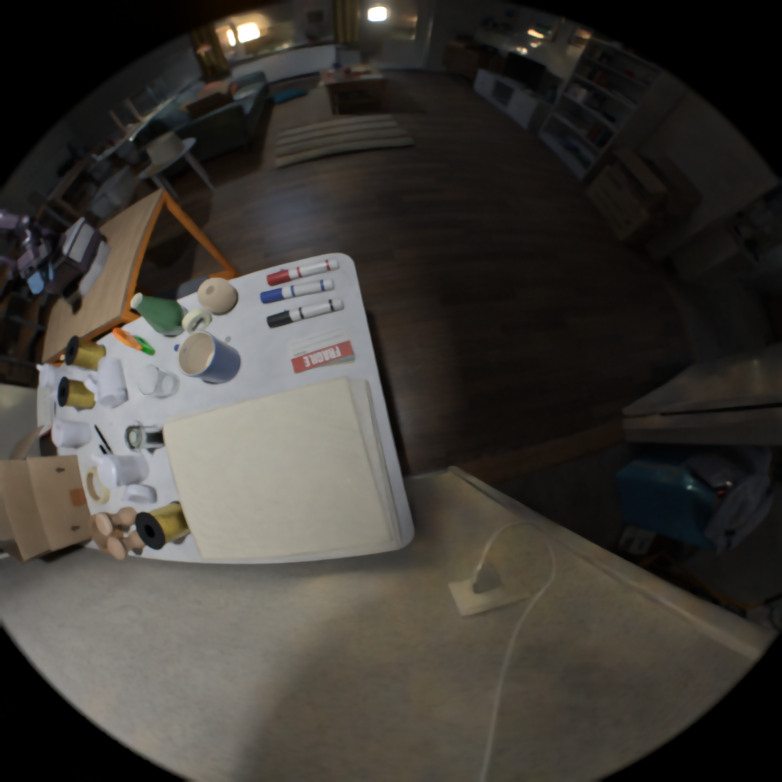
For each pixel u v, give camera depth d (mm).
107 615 179
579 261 1311
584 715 57
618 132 701
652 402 1054
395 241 1280
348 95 1276
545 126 1275
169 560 465
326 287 468
